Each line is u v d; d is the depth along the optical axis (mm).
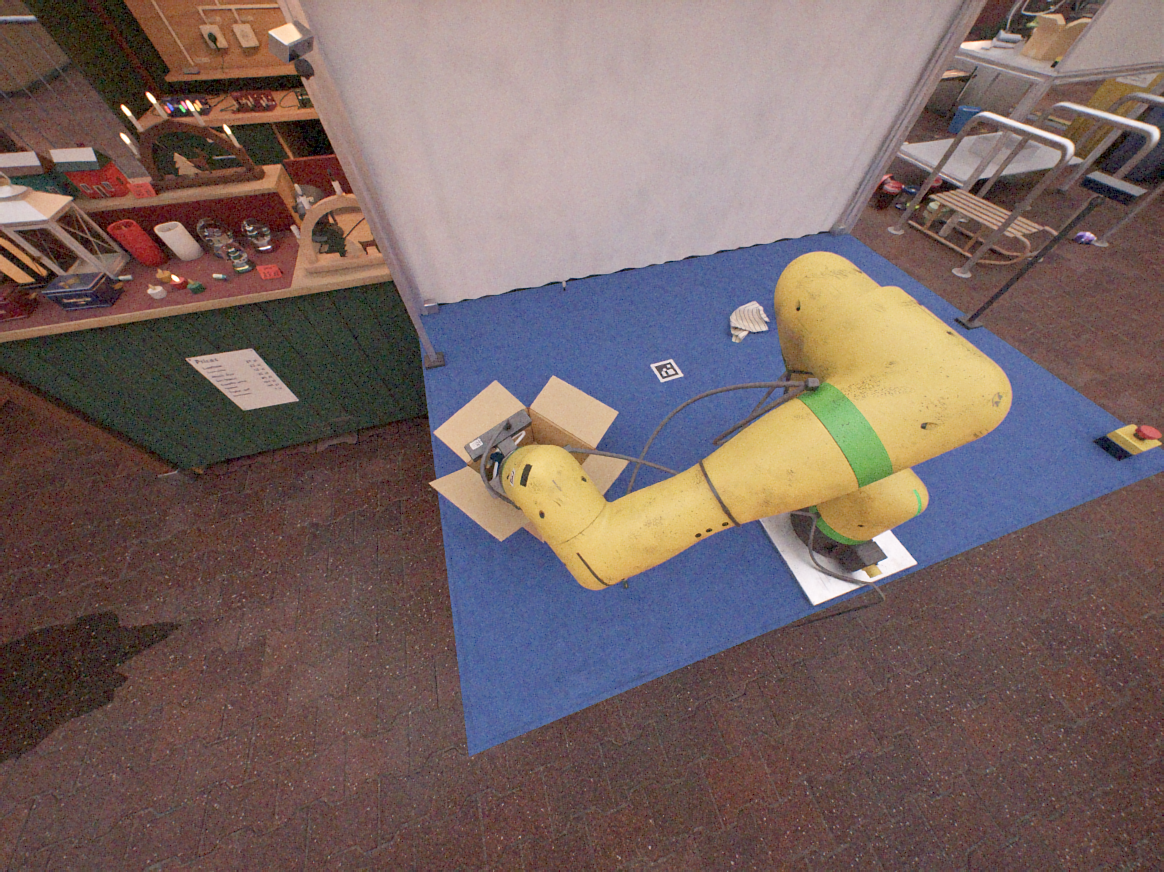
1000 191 3633
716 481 446
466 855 1100
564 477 482
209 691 1321
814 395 419
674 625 770
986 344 1267
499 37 891
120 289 1211
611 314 1346
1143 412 2074
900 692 1333
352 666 1365
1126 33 2550
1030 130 2330
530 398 1117
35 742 1243
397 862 1092
